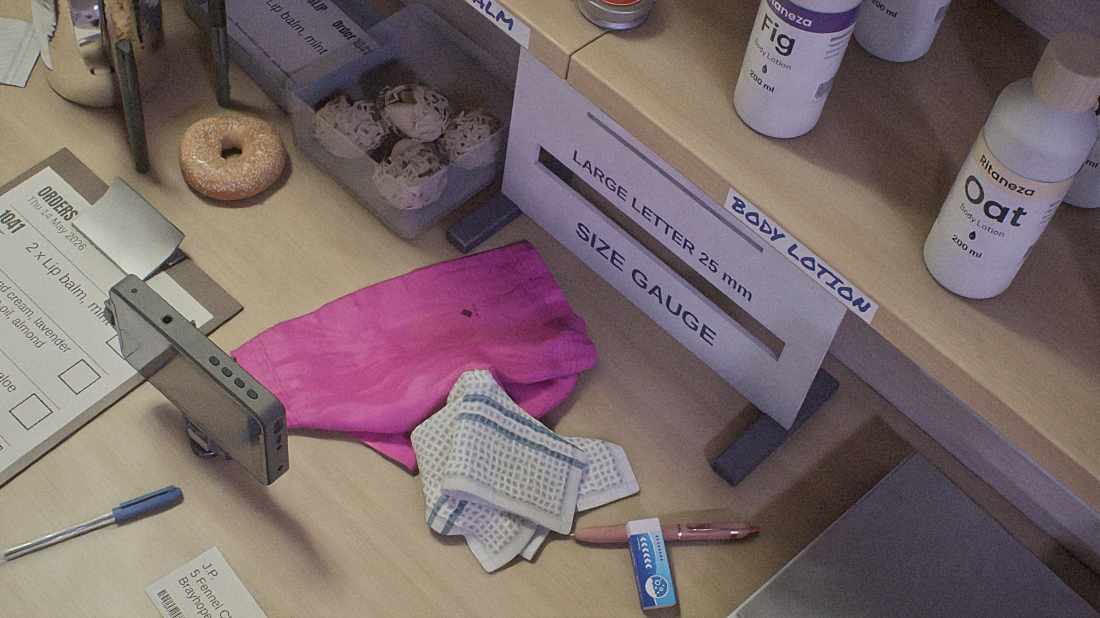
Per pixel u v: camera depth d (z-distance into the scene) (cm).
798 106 76.7
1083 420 70.3
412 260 119.4
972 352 72.0
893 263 74.8
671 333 116.1
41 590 99.7
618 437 111.7
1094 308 74.4
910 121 80.8
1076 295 74.8
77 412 107.7
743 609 100.0
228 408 96.6
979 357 71.8
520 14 82.6
